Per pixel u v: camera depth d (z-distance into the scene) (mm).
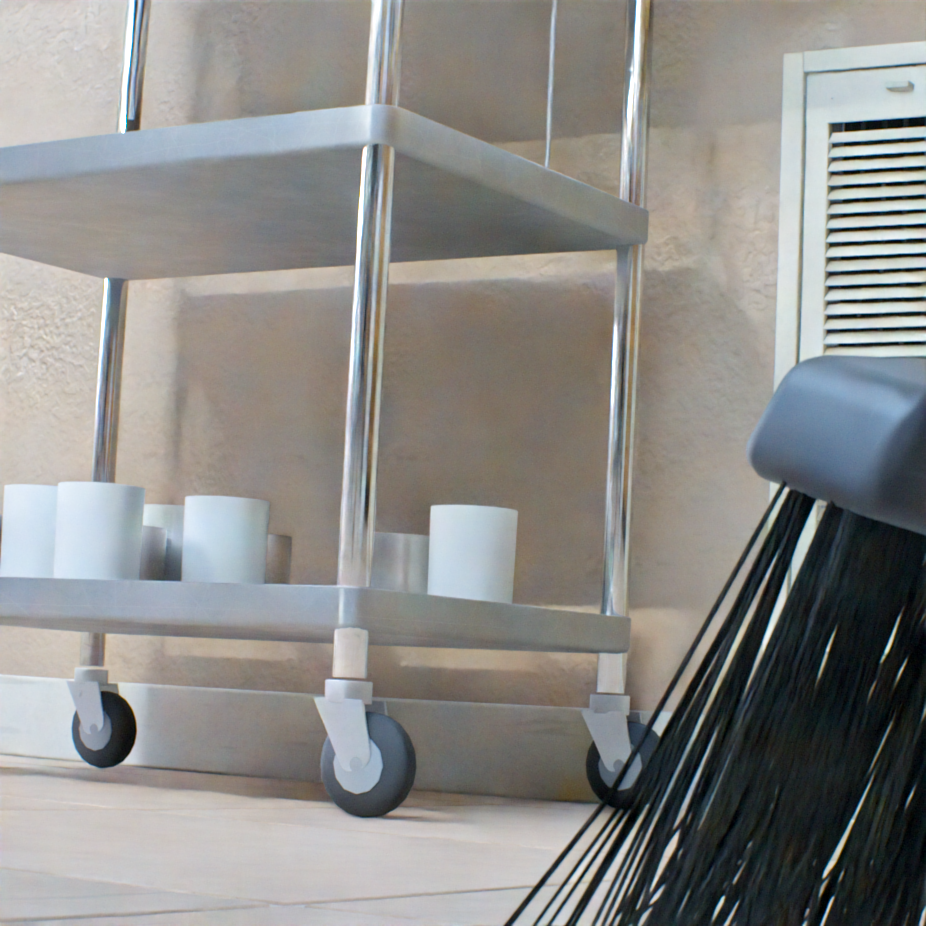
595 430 2205
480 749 2219
